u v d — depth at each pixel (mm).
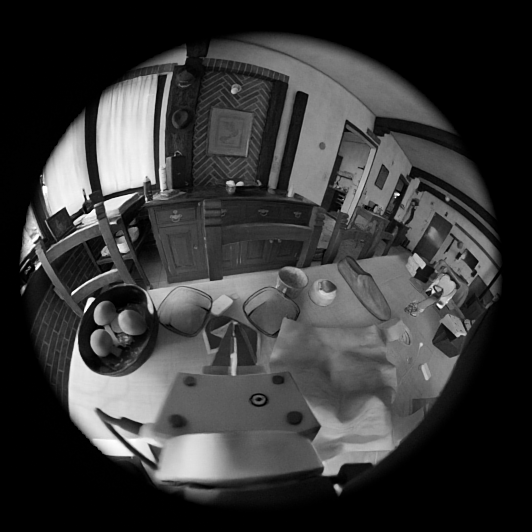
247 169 1383
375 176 1941
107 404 96
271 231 487
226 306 322
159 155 961
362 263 611
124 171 854
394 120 804
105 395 107
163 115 650
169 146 842
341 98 845
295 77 632
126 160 801
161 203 759
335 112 1017
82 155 386
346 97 824
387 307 344
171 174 866
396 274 622
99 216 338
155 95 449
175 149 885
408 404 142
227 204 979
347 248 2505
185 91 503
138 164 889
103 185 786
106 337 136
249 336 285
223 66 402
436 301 339
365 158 2631
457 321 297
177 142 848
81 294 369
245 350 106
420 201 3112
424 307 380
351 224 2592
